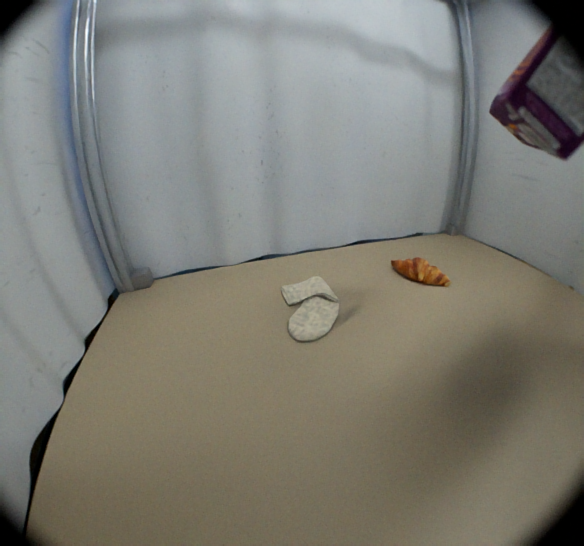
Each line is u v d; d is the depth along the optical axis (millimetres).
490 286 351
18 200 148
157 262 447
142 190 369
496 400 153
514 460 91
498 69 307
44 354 173
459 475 104
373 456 141
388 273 428
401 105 435
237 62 307
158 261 447
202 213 438
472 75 375
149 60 253
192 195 415
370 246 567
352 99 400
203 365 244
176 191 402
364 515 98
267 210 490
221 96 329
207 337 289
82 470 106
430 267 375
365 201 557
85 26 137
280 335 290
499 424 129
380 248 552
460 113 488
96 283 329
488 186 519
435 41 347
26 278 158
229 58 296
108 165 319
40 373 148
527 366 173
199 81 303
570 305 242
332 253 532
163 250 444
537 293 303
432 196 612
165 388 211
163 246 440
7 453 66
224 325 312
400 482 115
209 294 390
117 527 74
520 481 72
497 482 83
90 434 142
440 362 219
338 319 312
